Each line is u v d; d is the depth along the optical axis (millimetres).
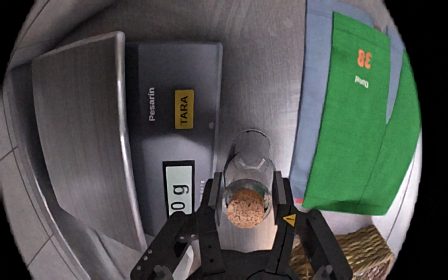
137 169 215
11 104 211
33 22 122
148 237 351
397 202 203
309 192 233
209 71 186
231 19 192
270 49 194
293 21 176
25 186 264
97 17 222
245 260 102
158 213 237
